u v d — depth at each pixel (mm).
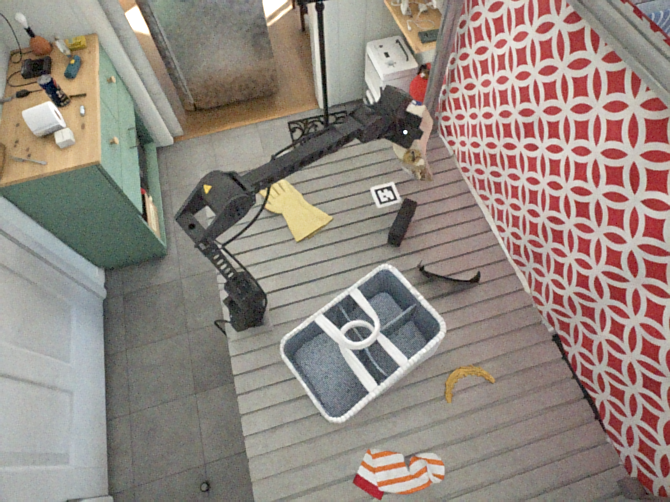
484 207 2283
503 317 1211
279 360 1168
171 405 1828
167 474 1698
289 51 2966
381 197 1427
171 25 2150
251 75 2558
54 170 1480
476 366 1146
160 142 2527
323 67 1212
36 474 1309
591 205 911
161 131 2458
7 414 1266
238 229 1380
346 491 1011
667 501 883
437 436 1064
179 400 1837
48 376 1501
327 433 1076
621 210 835
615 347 950
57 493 1378
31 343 1469
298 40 3023
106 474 1688
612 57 765
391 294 1231
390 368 1140
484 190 1373
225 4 2141
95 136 1553
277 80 2651
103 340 1968
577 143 908
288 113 2664
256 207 1435
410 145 1072
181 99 2581
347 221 1384
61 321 1680
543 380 1123
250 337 1203
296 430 1080
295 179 1474
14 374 1338
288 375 1148
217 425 1784
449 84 1388
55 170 1480
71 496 1442
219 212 732
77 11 1781
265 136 2579
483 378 1130
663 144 707
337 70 2463
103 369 1895
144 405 1831
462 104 1354
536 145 1052
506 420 1077
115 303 2069
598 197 884
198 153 2527
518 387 1116
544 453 1038
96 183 1595
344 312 1079
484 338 1182
